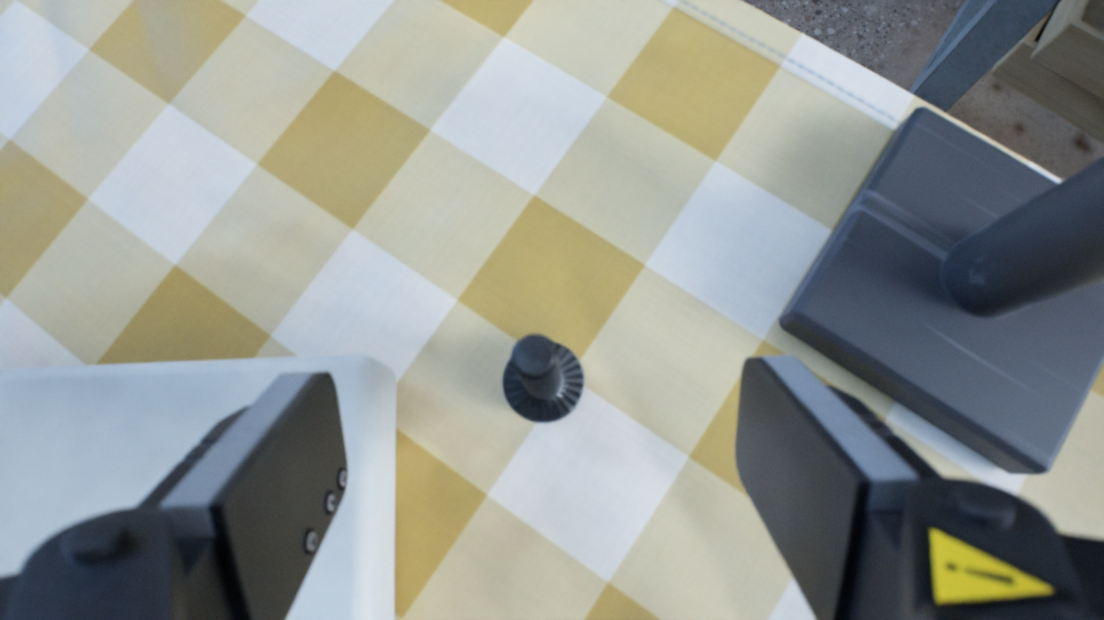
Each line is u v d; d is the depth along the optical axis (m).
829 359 0.140
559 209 0.150
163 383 0.124
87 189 0.156
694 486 0.135
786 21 0.983
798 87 0.154
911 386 0.127
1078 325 0.127
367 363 0.124
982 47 0.578
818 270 0.133
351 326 0.146
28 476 0.121
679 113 0.154
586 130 0.154
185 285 0.150
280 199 0.153
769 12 0.988
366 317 0.146
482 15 0.162
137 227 0.153
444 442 0.139
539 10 0.162
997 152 0.136
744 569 0.131
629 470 0.136
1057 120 0.696
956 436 0.132
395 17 0.163
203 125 0.159
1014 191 0.134
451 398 0.141
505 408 0.140
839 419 0.076
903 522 0.059
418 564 0.134
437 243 0.149
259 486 0.071
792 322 0.133
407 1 0.164
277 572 0.075
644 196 0.150
